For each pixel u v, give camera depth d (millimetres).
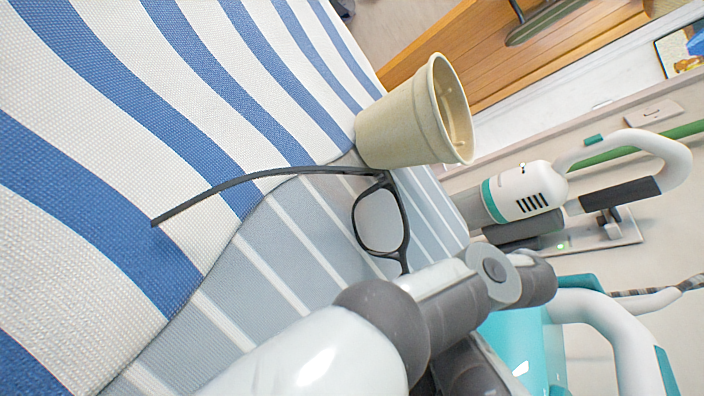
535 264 68
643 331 232
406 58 1134
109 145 132
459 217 374
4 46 118
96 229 119
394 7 1741
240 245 160
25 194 108
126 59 150
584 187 613
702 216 416
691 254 385
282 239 180
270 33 234
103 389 106
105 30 147
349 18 1678
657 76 1400
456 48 1155
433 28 1043
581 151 441
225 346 138
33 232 106
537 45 1249
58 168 117
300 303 174
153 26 166
